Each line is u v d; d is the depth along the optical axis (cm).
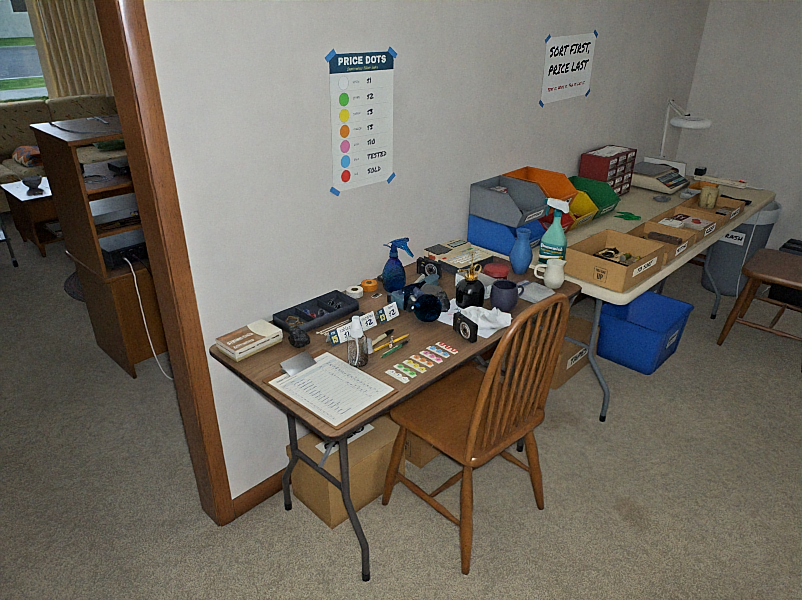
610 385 292.7
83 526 214.3
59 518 217.5
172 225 162.1
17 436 257.7
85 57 575.7
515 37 242.5
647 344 292.5
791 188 368.2
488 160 257.2
